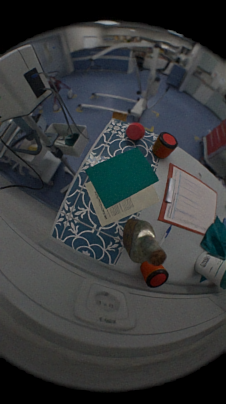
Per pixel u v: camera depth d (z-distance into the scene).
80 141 0.517
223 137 0.638
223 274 0.142
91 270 0.246
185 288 0.263
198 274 0.289
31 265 0.110
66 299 0.087
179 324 0.064
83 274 0.158
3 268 0.068
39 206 0.681
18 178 1.253
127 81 1.473
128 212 0.308
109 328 0.060
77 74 1.577
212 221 0.302
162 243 0.303
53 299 0.077
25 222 0.331
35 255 0.137
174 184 0.303
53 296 0.082
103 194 0.312
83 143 0.565
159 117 1.334
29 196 0.798
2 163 1.287
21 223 0.303
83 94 1.403
